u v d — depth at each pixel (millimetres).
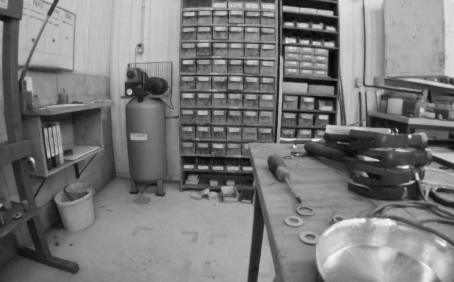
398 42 1762
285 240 255
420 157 320
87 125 1799
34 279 940
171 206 2016
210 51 2028
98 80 2187
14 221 816
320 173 486
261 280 1148
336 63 2031
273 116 2148
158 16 2269
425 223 251
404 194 321
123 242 1436
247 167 2242
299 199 347
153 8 2253
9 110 885
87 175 2049
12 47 828
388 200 335
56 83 1558
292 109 2105
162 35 2311
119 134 2557
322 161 577
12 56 838
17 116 916
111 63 2397
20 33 1101
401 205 303
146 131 2022
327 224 283
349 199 353
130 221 1715
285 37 2225
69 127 1764
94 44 2040
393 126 2007
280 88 2047
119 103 2482
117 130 2549
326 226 279
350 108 2352
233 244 1494
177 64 2368
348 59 2246
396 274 161
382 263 180
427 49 1438
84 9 1773
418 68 1567
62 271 1059
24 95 923
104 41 2221
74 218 1453
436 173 446
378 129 445
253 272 828
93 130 1805
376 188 338
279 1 1928
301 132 2127
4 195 1061
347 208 323
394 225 203
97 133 1808
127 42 2342
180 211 1934
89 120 1789
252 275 831
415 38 1548
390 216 211
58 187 1610
